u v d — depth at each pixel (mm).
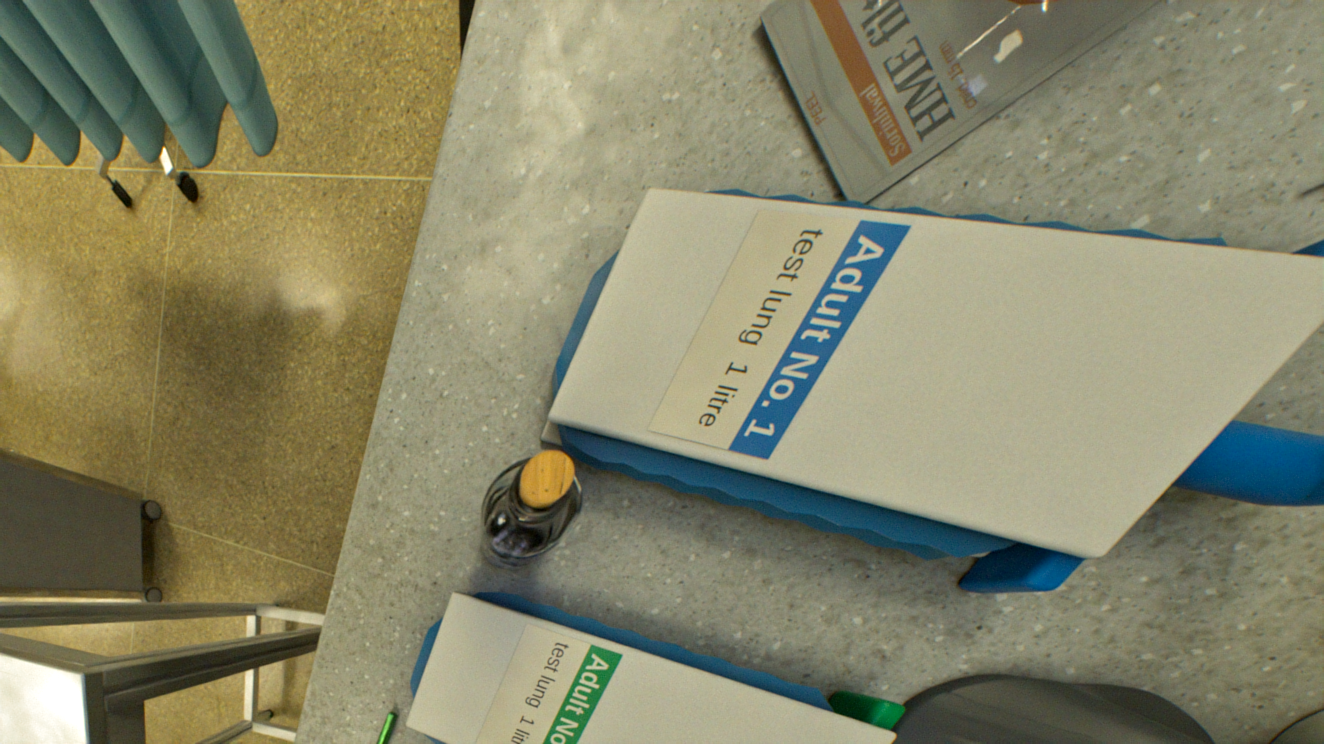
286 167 997
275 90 970
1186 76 115
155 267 1167
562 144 162
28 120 793
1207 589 132
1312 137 110
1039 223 117
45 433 1436
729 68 143
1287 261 101
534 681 183
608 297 147
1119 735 124
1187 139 117
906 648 159
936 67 127
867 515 140
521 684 185
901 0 127
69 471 1026
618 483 179
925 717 155
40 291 1317
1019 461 122
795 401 136
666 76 148
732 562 171
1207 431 110
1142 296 109
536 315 176
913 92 130
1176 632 136
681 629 182
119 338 1255
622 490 179
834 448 135
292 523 1191
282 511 1194
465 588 210
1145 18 115
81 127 782
